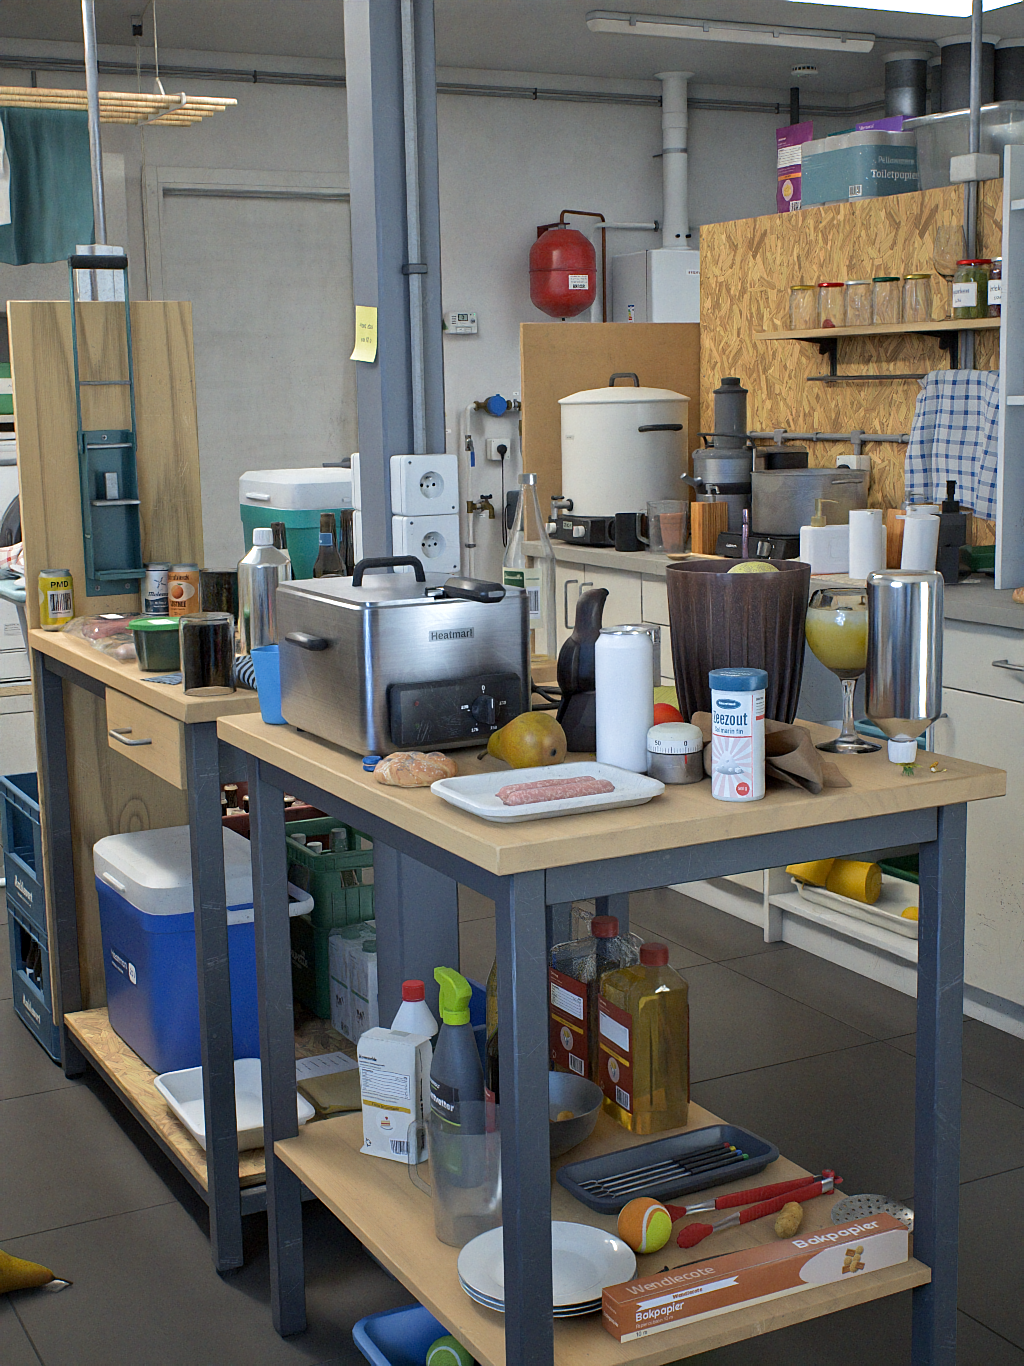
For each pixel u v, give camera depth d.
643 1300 2.009
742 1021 3.873
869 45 6.723
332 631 2.204
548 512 5.303
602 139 7.591
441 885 2.735
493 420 7.535
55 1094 3.551
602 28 6.217
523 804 1.890
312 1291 2.751
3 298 6.184
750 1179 2.409
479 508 7.549
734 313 5.290
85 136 5.593
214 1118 2.752
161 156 6.758
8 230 5.512
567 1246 2.188
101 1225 2.985
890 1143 3.238
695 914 4.661
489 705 2.165
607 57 7.100
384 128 2.532
